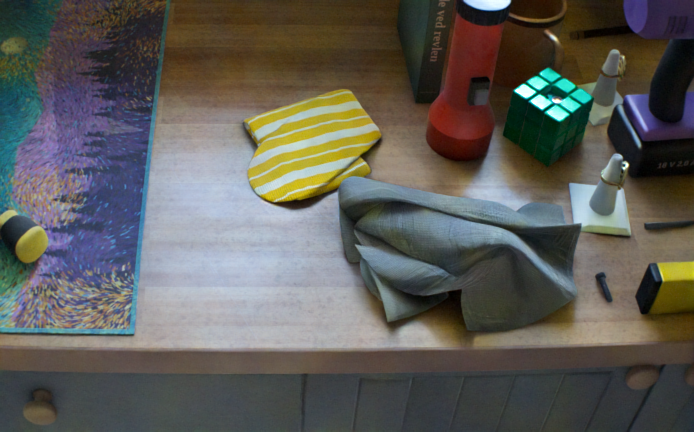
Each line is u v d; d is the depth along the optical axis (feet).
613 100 3.590
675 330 2.955
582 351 2.914
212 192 3.192
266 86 3.550
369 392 3.172
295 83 3.571
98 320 2.821
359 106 3.459
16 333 2.772
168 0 3.847
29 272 2.914
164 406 3.167
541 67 3.578
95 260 2.965
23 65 3.538
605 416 3.396
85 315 2.828
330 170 3.245
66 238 3.012
